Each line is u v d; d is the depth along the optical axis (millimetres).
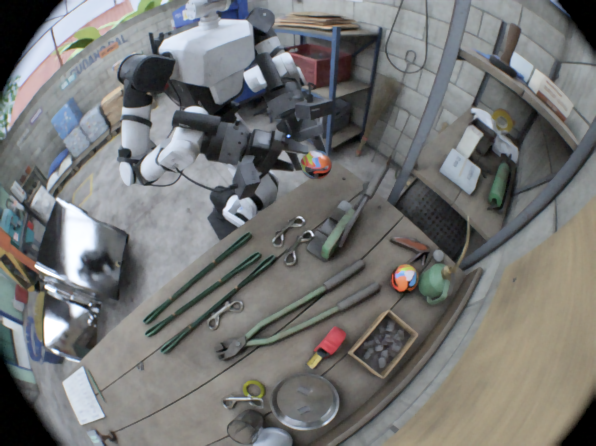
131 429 254
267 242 596
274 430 327
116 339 414
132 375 366
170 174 1897
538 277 176
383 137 1842
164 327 461
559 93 162
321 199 667
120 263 1097
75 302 879
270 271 555
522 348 124
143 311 476
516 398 77
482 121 721
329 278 546
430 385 281
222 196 1295
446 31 740
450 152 609
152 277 1366
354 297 497
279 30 1181
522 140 766
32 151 1267
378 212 645
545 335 99
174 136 348
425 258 561
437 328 439
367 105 1693
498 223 511
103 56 1647
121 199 1761
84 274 819
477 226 511
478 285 446
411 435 157
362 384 408
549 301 125
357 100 1776
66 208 778
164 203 1714
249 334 454
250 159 423
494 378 132
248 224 623
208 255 573
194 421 331
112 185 1882
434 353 384
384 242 595
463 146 623
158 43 362
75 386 251
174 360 417
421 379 329
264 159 449
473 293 442
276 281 542
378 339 438
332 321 491
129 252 1461
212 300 511
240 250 583
